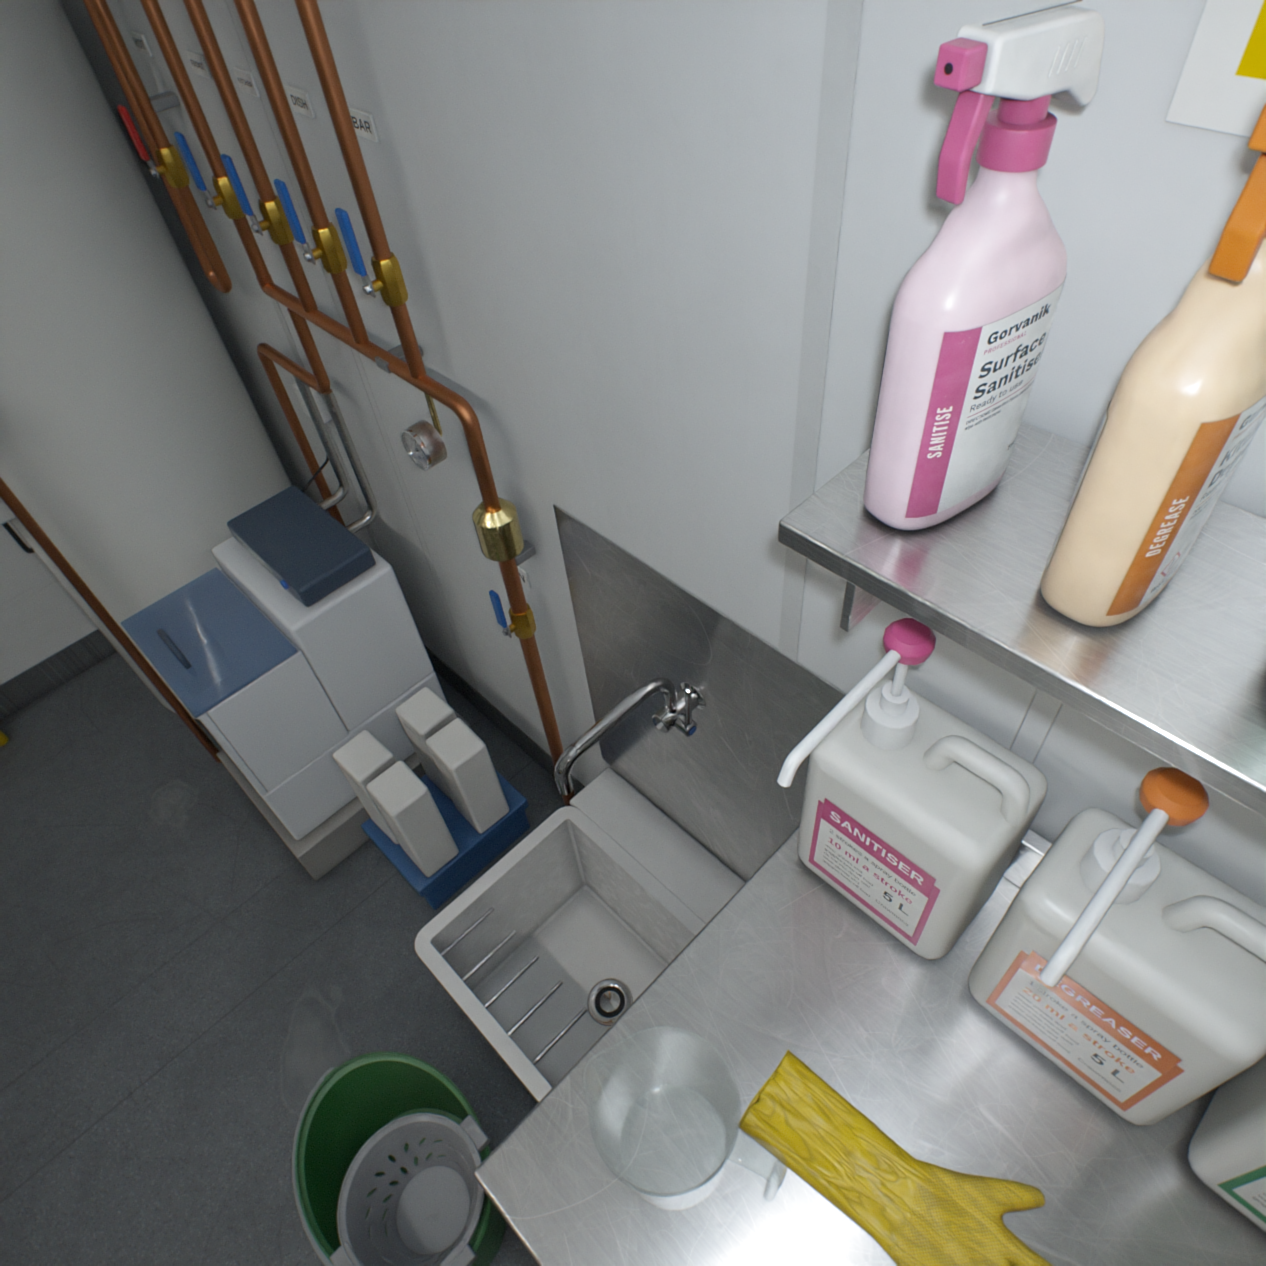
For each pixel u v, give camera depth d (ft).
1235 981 2.032
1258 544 1.696
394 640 5.875
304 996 5.867
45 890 6.548
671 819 5.401
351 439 5.261
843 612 1.972
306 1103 4.676
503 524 4.175
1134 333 1.732
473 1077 5.447
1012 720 2.644
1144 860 2.078
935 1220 2.354
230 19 3.656
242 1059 5.623
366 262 4.047
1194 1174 2.419
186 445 5.633
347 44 3.139
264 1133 5.321
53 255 4.591
